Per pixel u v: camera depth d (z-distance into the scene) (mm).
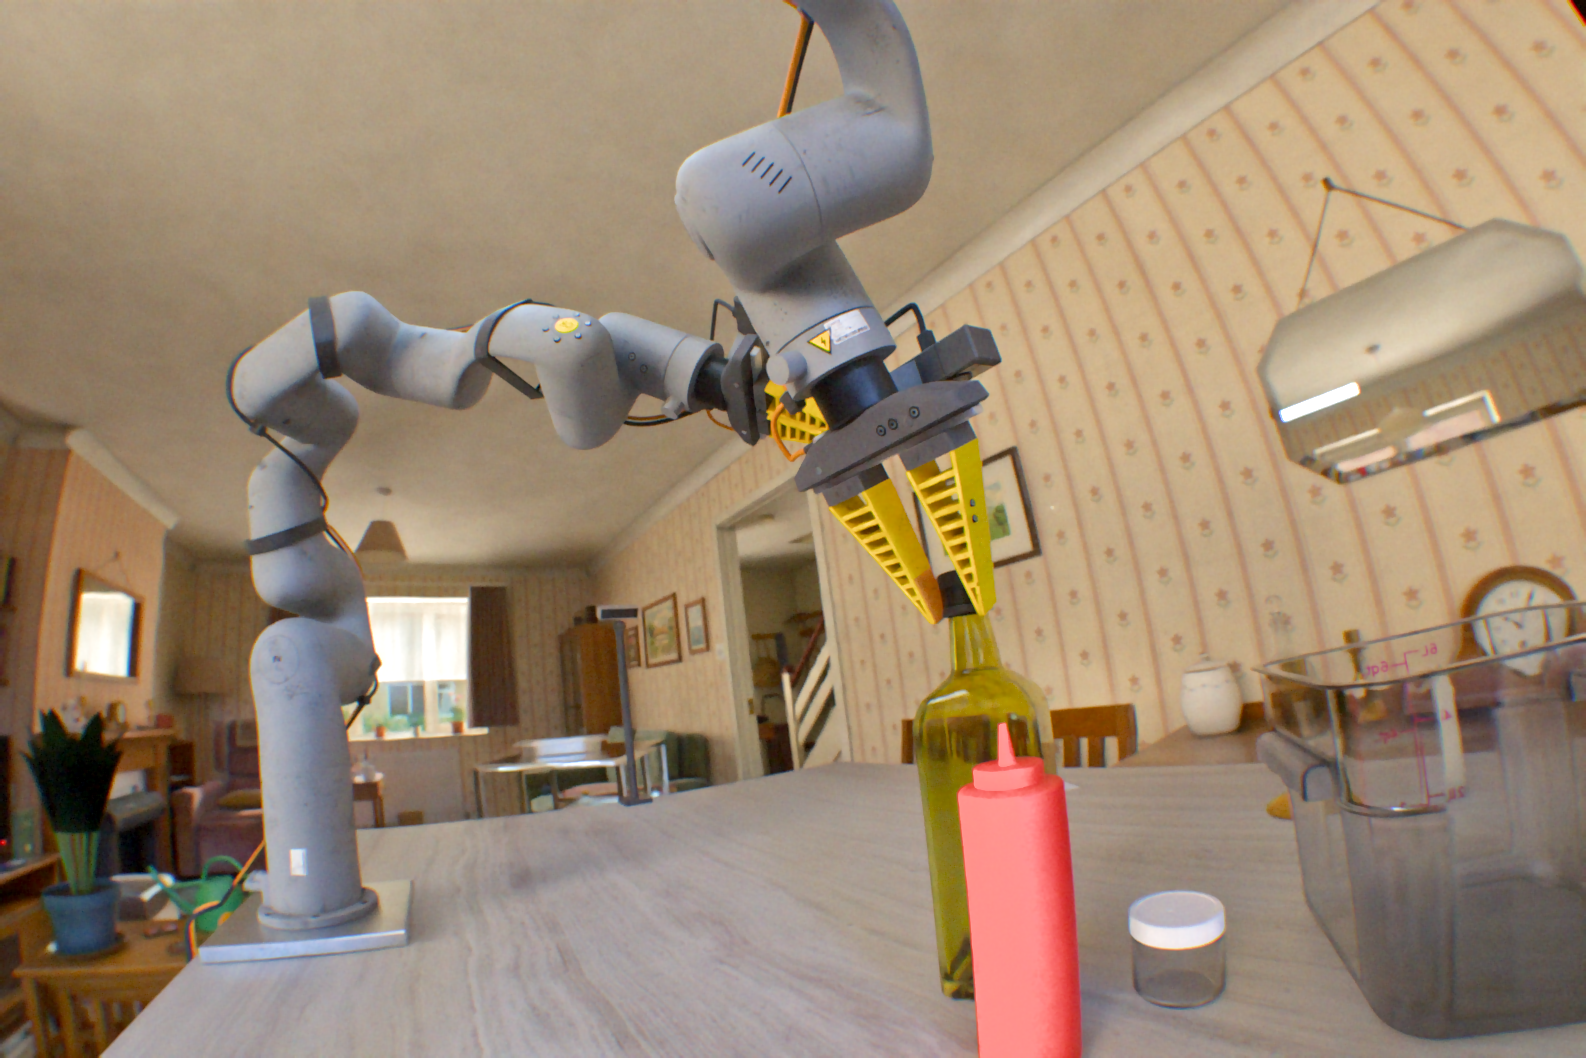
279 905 426
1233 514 1117
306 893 434
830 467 383
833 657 2364
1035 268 1565
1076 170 1358
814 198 261
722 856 717
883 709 2120
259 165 1011
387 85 931
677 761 3194
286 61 803
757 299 344
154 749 2355
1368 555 864
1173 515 1245
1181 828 506
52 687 1622
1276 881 333
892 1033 282
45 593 1607
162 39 657
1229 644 1115
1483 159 595
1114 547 1383
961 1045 257
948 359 363
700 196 254
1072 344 1477
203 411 1914
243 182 1038
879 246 1694
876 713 2152
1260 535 1062
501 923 501
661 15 911
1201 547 1183
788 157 250
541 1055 279
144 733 2135
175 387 1713
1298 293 955
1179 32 910
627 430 2802
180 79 746
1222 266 1097
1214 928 238
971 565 339
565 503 3710
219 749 3030
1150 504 1297
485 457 2866
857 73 250
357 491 3014
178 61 711
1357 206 818
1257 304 1038
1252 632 1071
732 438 3029
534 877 659
